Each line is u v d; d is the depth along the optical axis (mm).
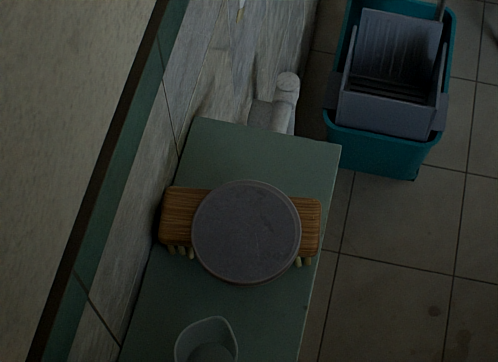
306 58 2300
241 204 749
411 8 2220
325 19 2511
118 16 584
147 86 659
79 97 534
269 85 1531
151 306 757
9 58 416
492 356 1967
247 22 1125
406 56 2062
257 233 734
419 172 2238
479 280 2073
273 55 1502
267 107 1323
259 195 755
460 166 2248
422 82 2093
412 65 2072
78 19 505
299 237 733
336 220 2160
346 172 2236
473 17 2523
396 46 2052
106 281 653
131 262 725
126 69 629
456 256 2108
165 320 750
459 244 2126
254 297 764
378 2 2231
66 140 524
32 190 481
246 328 747
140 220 731
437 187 2214
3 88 415
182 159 840
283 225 739
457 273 2083
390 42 2049
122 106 621
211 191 756
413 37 2029
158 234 750
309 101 2354
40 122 475
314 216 758
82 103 542
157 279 771
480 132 2306
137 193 702
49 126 490
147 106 671
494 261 2101
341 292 2054
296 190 824
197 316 753
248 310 757
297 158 843
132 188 682
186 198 766
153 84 677
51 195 515
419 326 2008
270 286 770
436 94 1875
